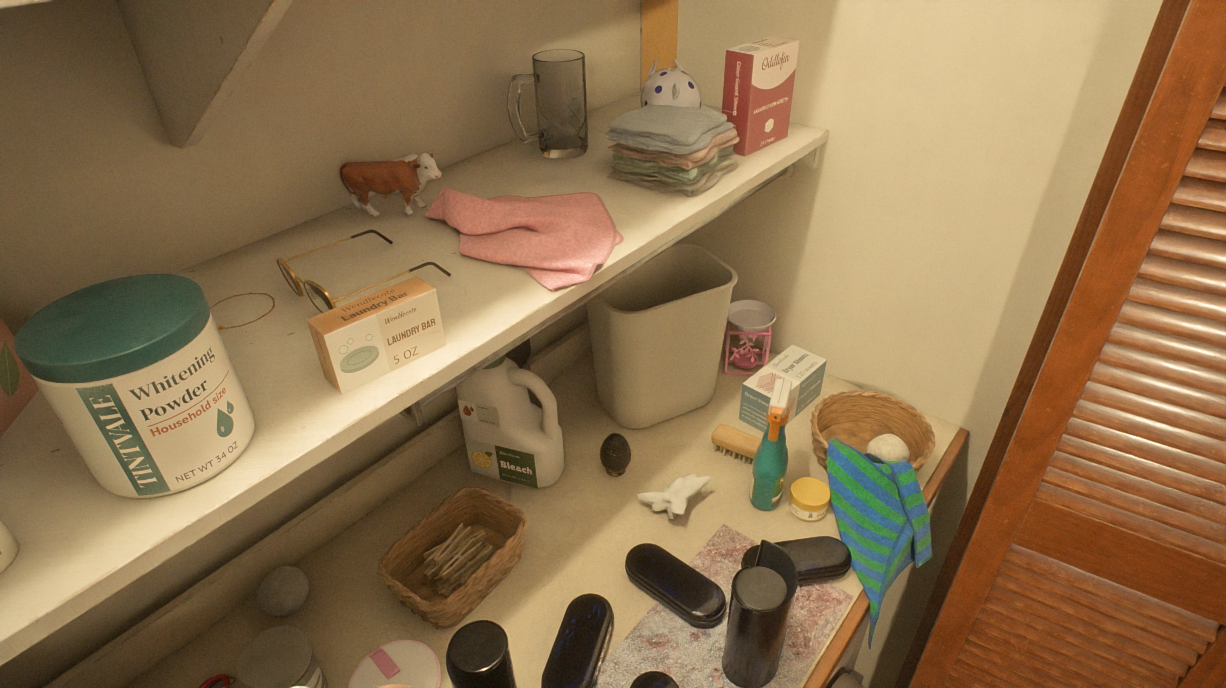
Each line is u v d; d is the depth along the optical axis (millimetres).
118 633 936
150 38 682
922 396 1318
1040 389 924
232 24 570
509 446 1141
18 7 640
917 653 1513
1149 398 870
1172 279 783
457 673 810
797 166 1261
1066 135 980
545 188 1010
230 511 541
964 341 1216
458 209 884
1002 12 960
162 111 748
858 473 1122
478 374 1094
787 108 1130
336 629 982
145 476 523
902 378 1328
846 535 1078
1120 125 860
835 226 1269
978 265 1140
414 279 674
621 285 1299
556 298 767
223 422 549
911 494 1109
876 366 1351
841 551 1034
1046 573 1063
